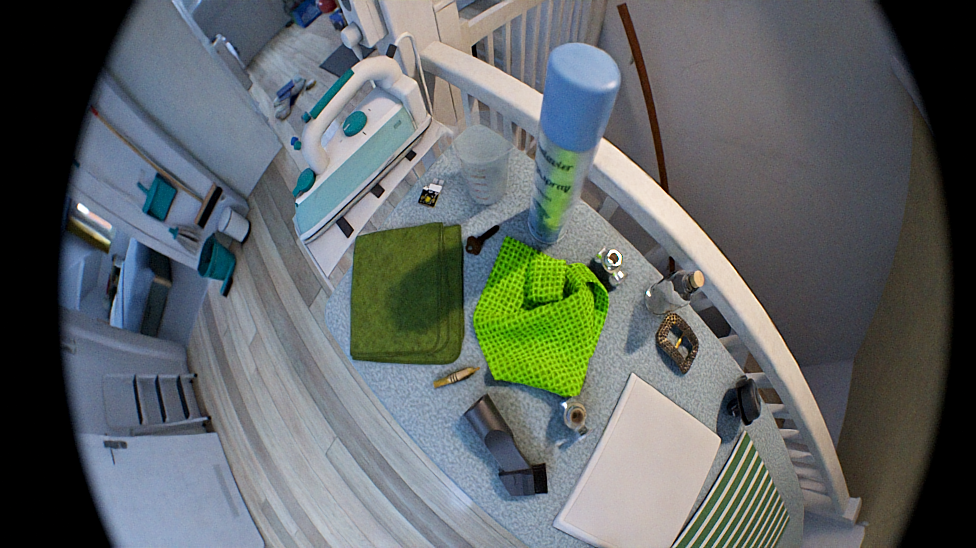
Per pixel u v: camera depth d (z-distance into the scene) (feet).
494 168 1.247
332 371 3.932
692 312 1.094
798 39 0.959
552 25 3.522
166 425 2.123
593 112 0.510
